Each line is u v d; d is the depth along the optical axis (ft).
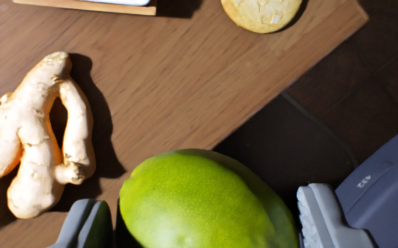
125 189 0.504
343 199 1.571
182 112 1.514
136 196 0.473
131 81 1.479
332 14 1.555
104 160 1.493
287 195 3.938
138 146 1.505
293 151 3.904
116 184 1.507
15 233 1.476
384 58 4.811
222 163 0.486
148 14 1.350
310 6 1.541
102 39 1.452
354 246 0.384
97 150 1.486
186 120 1.519
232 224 0.439
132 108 1.489
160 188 0.462
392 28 4.789
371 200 1.453
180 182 0.461
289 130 3.879
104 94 1.471
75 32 1.438
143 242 0.453
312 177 3.955
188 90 1.510
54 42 1.432
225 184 0.460
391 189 1.431
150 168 0.490
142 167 0.507
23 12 1.410
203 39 1.499
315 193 0.462
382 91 4.847
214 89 1.522
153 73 1.487
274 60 1.542
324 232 0.408
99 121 1.477
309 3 1.540
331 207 0.439
